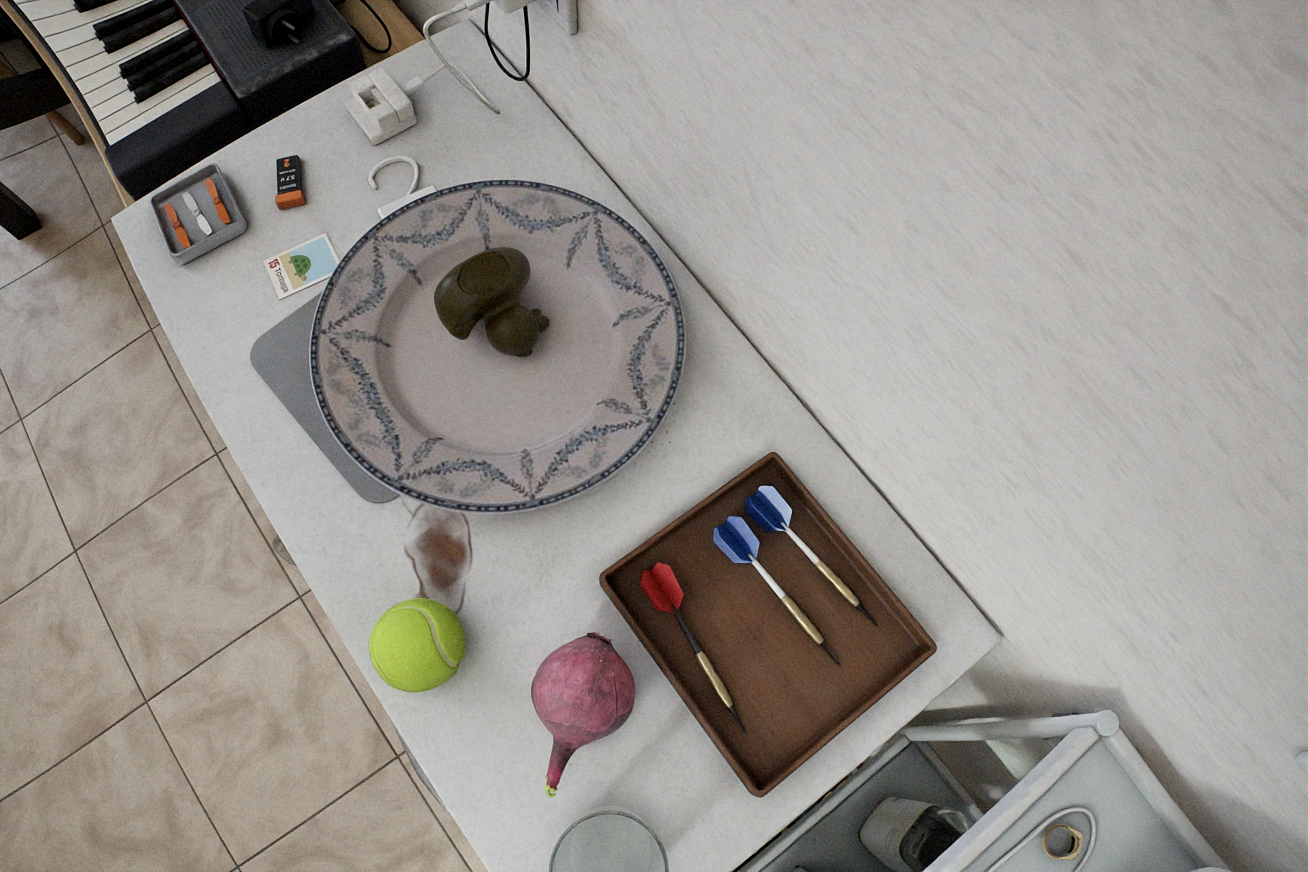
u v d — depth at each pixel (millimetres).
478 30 808
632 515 645
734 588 624
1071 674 577
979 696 740
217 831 1260
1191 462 369
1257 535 353
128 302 1573
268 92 782
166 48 796
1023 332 422
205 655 1355
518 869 557
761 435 674
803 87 456
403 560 625
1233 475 349
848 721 579
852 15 389
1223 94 256
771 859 828
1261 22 238
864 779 859
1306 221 257
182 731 1310
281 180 725
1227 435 340
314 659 1364
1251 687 409
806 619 609
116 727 1302
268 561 1415
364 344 653
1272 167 257
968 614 631
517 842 563
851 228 496
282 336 681
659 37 550
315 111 766
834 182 484
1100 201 332
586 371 674
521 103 777
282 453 649
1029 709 667
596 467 621
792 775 586
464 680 598
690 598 619
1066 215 353
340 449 650
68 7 818
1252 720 422
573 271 703
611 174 758
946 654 620
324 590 615
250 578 1403
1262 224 271
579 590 624
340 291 661
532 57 751
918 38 363
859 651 612
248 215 723
